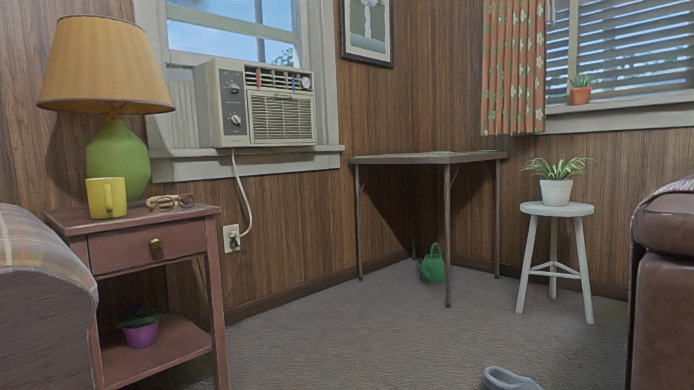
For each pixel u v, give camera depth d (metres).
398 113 2.324
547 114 1.780
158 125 1.362
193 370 1.279
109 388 0.933
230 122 1.447
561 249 1.847
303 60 1.899
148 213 0.972
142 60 1.031
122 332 1.220
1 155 1.090
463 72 2.110
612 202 1.673
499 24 1.810
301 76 1.702
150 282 1.391
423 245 2.443
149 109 1.245
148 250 0.945
